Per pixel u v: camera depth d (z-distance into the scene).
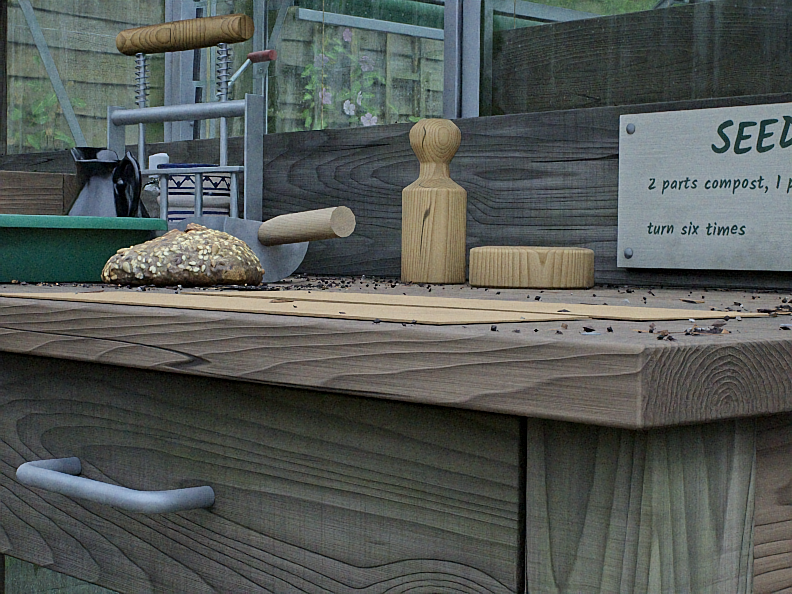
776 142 1.104
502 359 0.512
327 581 0.630
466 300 0.814
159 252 1.034
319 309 0.659
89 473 0.772
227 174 1.544
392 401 0.599
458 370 0.528
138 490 0.738
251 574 0.669
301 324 0.595
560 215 1.279
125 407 0.746
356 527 0.615
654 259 1.189
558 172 1.281
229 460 0.681
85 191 1.362
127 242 1.137
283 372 0.603
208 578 0.694
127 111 1.510
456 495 0.571
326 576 0.630
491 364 0.516
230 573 0.681
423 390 0.542
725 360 0.497
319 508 0.633
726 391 0.498
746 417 0.508
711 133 1.147
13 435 0.833
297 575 0.645
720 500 0.526
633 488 0.507
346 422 0.619
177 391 0.711
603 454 0.517
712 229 1.148
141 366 0.682
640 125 1.198
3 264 1.074
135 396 0.739
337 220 1.115
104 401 0.761
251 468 0.668
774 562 0.564
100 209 1.351
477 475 0.563
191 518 0.704
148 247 1.046
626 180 1.209
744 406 0.506
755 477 0.554
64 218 1.087
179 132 2.144
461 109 1.726
